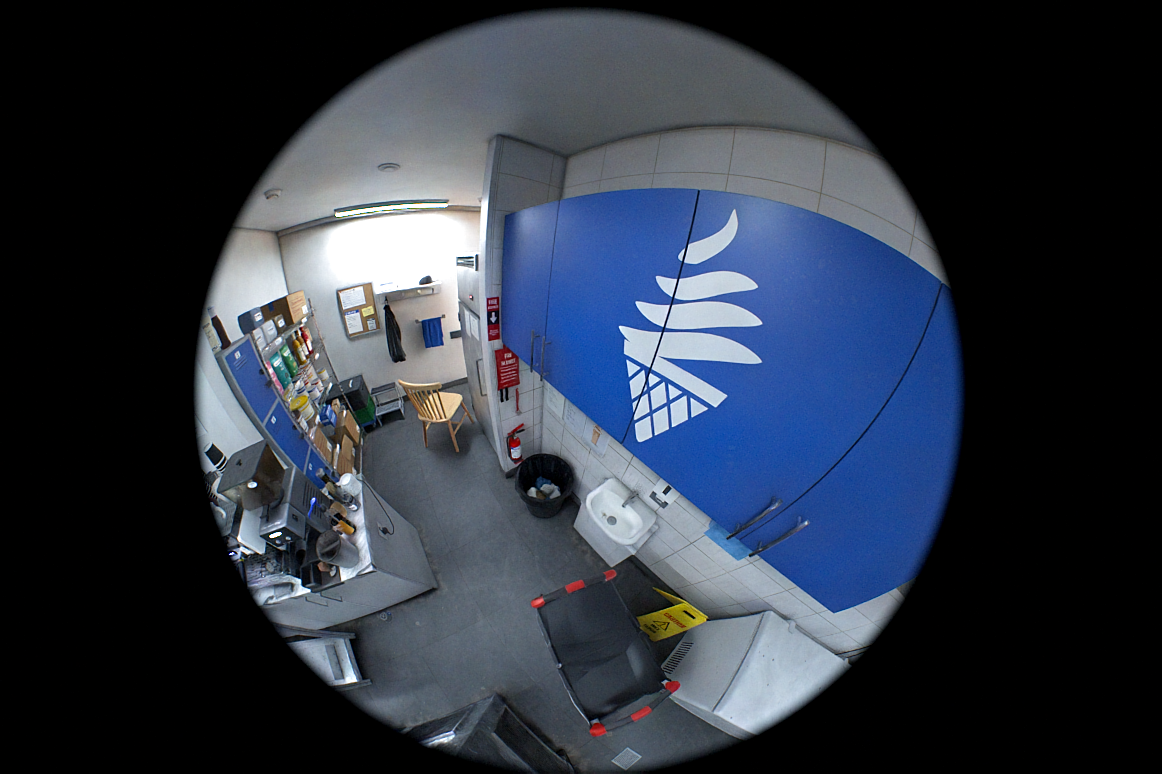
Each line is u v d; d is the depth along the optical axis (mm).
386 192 865
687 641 778
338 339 1539
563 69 179
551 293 720
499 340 1213
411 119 260
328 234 921
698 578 949
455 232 1926
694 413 451
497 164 622
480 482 1879
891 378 118
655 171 535
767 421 323
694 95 197
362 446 1780
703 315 372
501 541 1457
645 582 1295
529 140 594
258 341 370
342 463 1168
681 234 339
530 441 1950
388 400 2369
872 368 146
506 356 1276
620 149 571
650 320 470
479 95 249
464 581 1110
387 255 1540
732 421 383
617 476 1293
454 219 1820
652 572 1297
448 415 1951
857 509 169
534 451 2082
